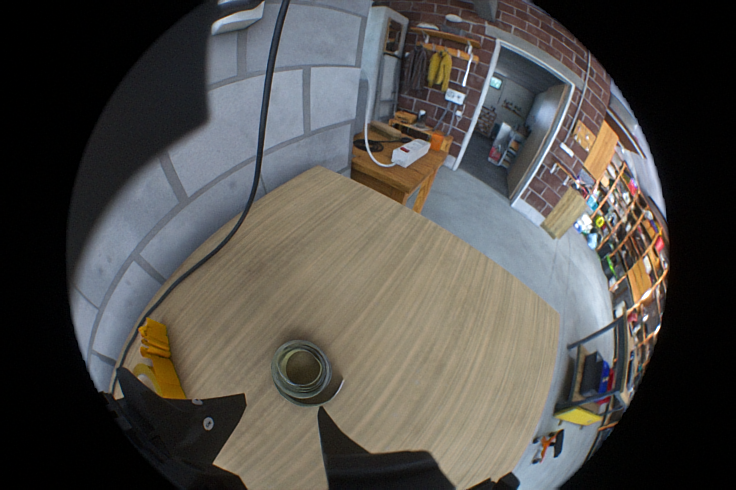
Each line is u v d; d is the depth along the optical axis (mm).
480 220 1714
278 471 83
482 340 195
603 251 1856
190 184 177
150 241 146
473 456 103
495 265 268
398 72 1595
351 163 516
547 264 1515
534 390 146
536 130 1537
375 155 547
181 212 184
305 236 257
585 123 598
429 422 137
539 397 137
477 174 2385
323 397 148
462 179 2173
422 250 266
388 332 195
